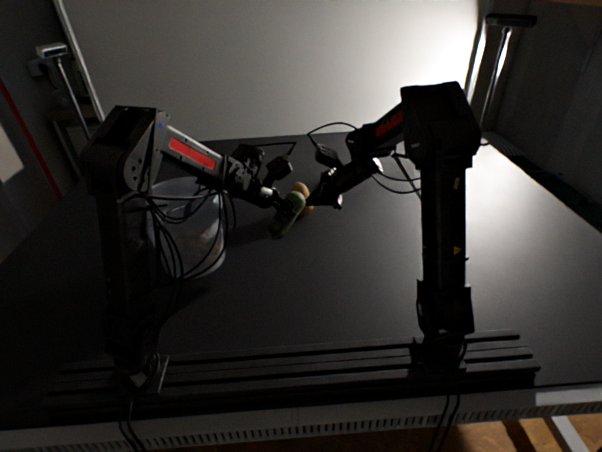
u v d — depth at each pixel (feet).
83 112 5.751
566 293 2.543
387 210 3.522
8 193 4.752
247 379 1.999
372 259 2.938
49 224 3.600
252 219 3.503
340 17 4.430
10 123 5.190
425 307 1.826
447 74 4.904
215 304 2.613
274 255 3.038
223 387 1.943
